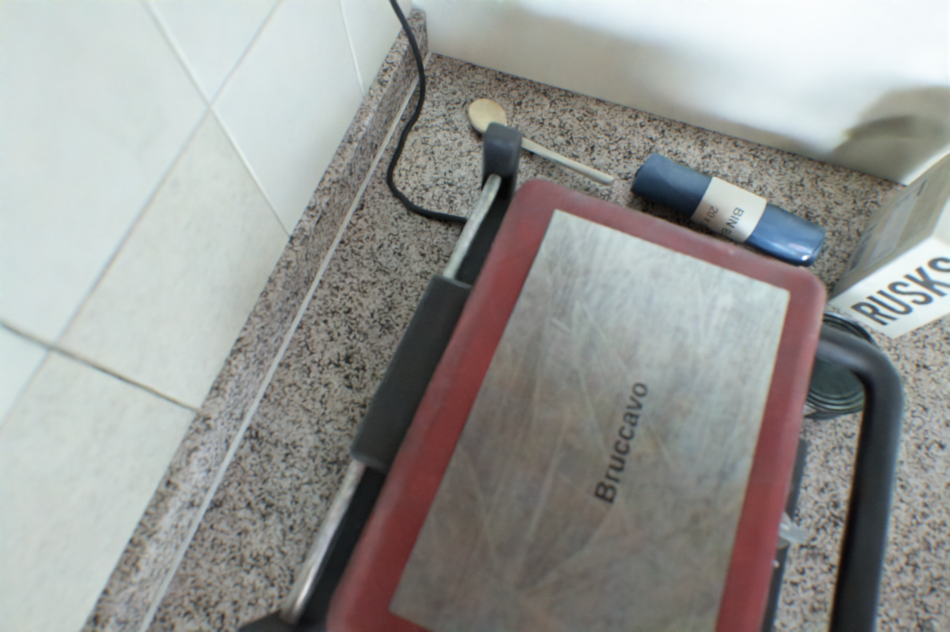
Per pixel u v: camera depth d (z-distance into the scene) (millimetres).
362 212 523
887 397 359
